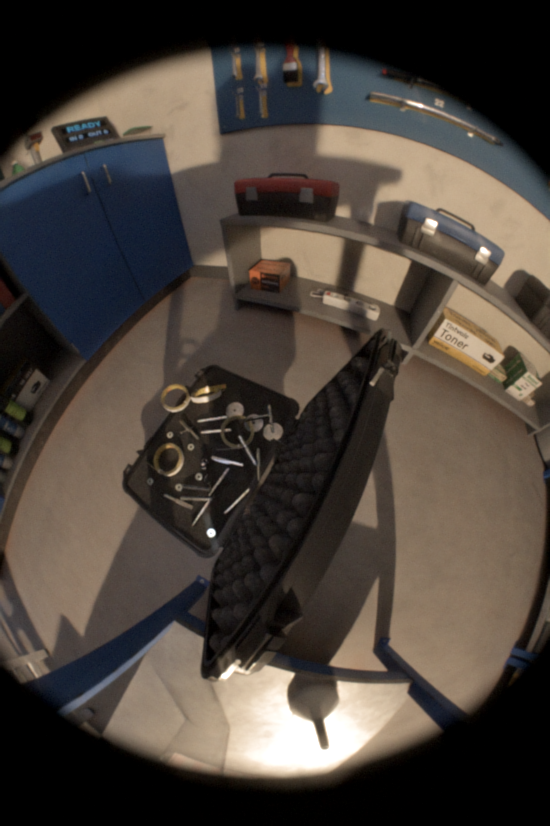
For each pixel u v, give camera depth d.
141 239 0.688
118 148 0.255
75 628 0.278
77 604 0.338
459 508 0.476
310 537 0.134
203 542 0.398
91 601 0.358
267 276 0.795
